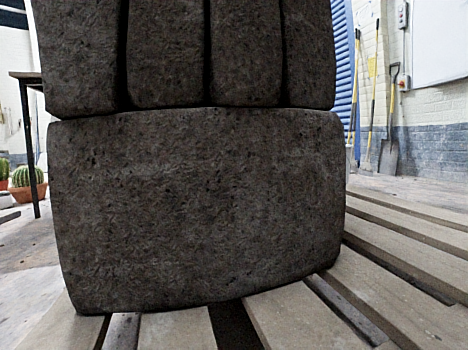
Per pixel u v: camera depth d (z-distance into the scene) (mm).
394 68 1910
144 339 212
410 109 1790
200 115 251
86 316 232
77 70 196
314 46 291
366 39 2103
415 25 1644
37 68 4447
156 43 226
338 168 315
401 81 1780
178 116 243
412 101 1760
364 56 2174
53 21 183
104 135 221
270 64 263
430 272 277
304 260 312
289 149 287
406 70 1784
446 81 1421
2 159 1551
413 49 1681
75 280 221
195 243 262
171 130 243
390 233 421
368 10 2006
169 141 243
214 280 274
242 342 384
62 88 193
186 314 258
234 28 246
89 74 201
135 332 395
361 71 2253
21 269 584
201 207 261
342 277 306
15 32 4383
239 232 277
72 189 214
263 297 288
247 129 268
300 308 258
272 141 279
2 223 1002
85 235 222
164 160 244
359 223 500
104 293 233
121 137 227
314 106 299
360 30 2164
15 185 1400
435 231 399
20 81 986
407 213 553
